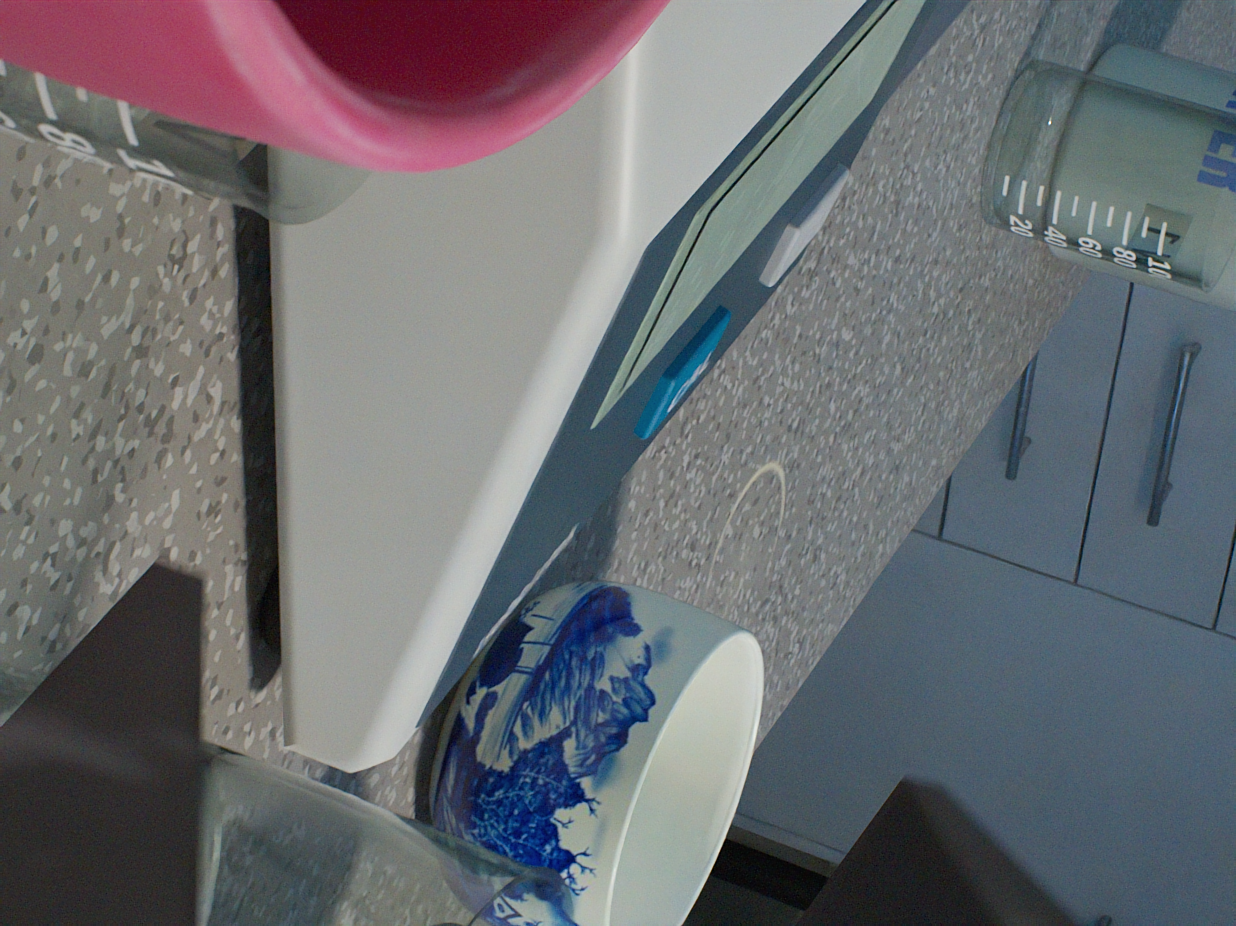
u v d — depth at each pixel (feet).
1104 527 9.974
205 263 1.613
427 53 0.862
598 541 2.318
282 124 0.741
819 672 10.833
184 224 1.579
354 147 0.766
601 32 0.895
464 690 2.138
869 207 2.697
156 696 0.277
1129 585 10.050
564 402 1.589
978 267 3.118
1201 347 9.457
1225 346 9.425
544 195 1.495
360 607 1.715
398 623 1.708
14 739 0.260
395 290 1.573
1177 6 3.595
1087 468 9.883
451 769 2.097
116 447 1.587
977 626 10.415
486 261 1.535
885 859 0.330
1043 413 9.847
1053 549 10.109
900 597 10.497
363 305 1.588
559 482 1.731
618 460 1.919
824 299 2.660
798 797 11.189
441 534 1.655
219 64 0.711
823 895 0.339
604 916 2.071
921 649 10.575
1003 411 9.911
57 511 1.552
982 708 10.592
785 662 2.913
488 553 1.670
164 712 0.275
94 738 0.266
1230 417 9.549
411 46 0.867
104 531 1.603
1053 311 3.497
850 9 1.694
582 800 2.051
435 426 1.613
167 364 1.609
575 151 1.472
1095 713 10.387
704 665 2.256
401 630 1.710
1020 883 0.320
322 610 1.730
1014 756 10.641
